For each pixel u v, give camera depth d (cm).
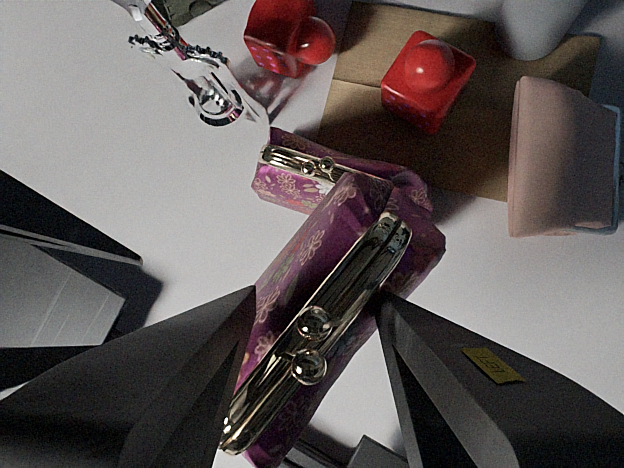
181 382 7.8
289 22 32.3
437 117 31.0
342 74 36.0
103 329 33.9
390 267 12.4
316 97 36.5
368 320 13.6
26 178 39.1
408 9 35.8
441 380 8.5
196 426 10.1
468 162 34.0
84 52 39.6
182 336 9.2
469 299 33.3
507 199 33.3
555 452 6.0
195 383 8.6
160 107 38.1
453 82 30.8
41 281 35.0
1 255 35.7
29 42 40.4
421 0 36.1
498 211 33.7
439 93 30.9
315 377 10.6
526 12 29.2
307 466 31.6
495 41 34.6
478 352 8.8
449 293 33.5
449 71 29.4
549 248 33.0
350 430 33.5
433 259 14.1
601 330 32.0
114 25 39.5
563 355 32.1
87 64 39.5
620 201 32.7
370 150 35.0
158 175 37.5
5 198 12.3
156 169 37.6
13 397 6.5
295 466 32.0
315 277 13.2
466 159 34.0
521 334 32.6
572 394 7.4
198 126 37.5
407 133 34.8
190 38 38.4
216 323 10.0
